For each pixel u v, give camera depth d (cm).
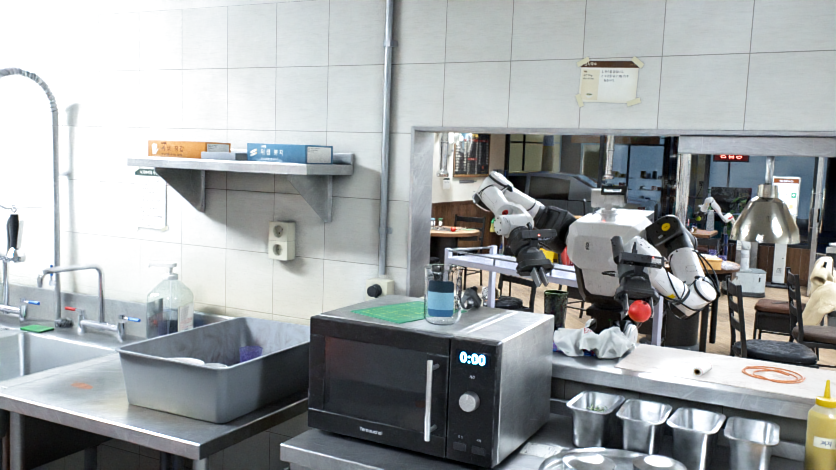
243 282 264.2
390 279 237.4
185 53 268.7
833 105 179.9
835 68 179.2
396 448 184.5
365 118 237.4
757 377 200.6
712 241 776.4
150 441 190.1
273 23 250.7
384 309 200.0
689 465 177.0
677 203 670.0
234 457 271.6
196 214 271.8
